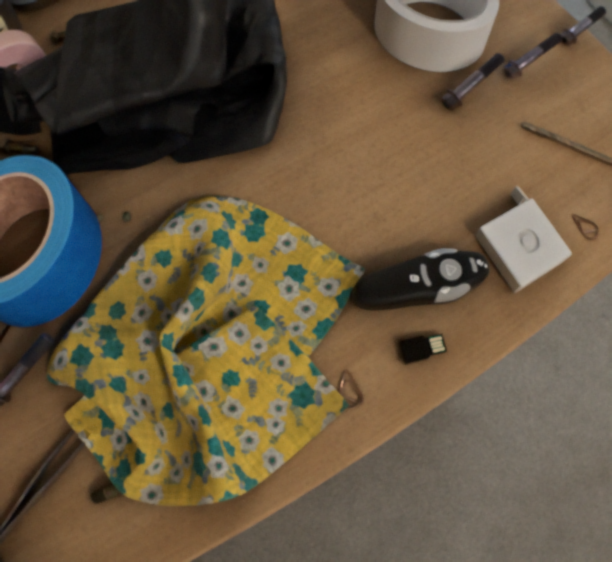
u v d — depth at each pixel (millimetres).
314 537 1099
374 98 419
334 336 354
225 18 374
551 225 363
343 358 349
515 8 459
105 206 388
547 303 360
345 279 361
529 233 364
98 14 350
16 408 337
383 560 1079
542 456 1149
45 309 337
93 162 392
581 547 1068
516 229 362
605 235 378
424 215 383
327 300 360
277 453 327
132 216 385
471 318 357
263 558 1083
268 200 388
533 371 1218
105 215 385
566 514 1099
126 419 309
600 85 428
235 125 395
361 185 392
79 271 343
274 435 331
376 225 381
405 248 375
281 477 323
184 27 337
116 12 350
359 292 345
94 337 335
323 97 419
